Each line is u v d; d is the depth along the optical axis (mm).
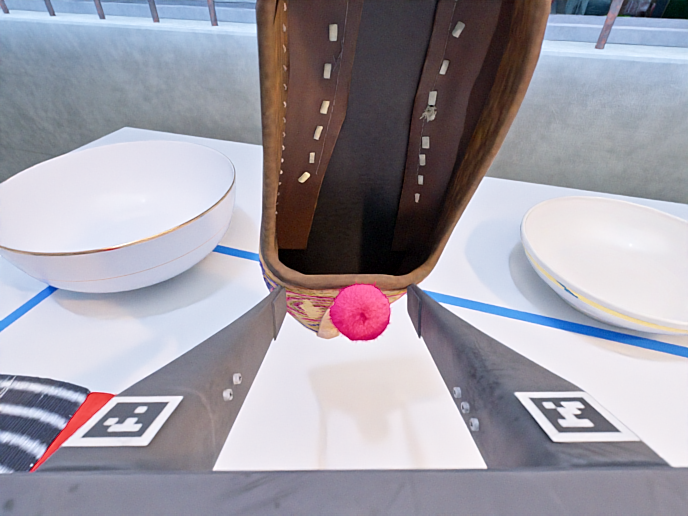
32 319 350
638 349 331
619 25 556
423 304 142
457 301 375
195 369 85
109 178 458
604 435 60
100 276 306
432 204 176
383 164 165
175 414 70
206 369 86
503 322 354
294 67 122
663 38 539
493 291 387
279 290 164
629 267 401
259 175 590
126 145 454
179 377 82
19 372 305
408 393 294
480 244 452
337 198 178
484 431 79
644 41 547
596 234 432
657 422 278
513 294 384
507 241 457
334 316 152
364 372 309
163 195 479
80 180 439
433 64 133
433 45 128
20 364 311
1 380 278
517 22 105
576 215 436
